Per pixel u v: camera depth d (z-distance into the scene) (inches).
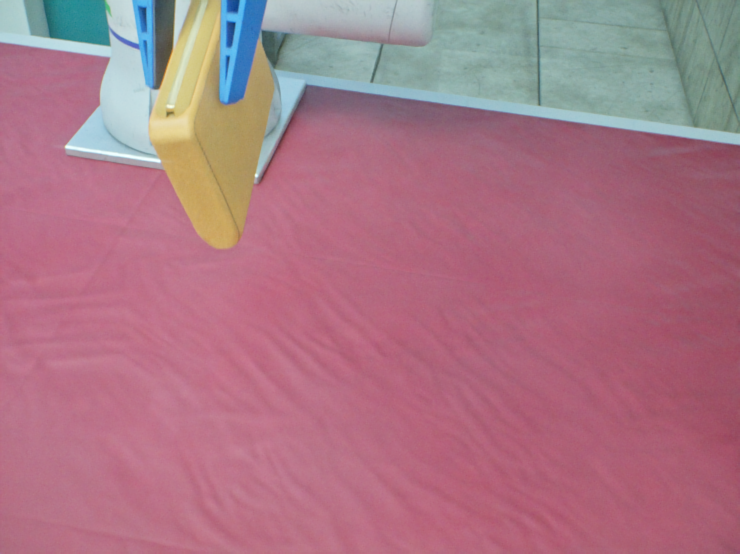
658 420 28.41
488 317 31.63
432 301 32.10
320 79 44.30
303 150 39.14
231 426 27.27
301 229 34.87
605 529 25.21
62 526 24.33
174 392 28.18
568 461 26.97
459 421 27.92
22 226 34.06
